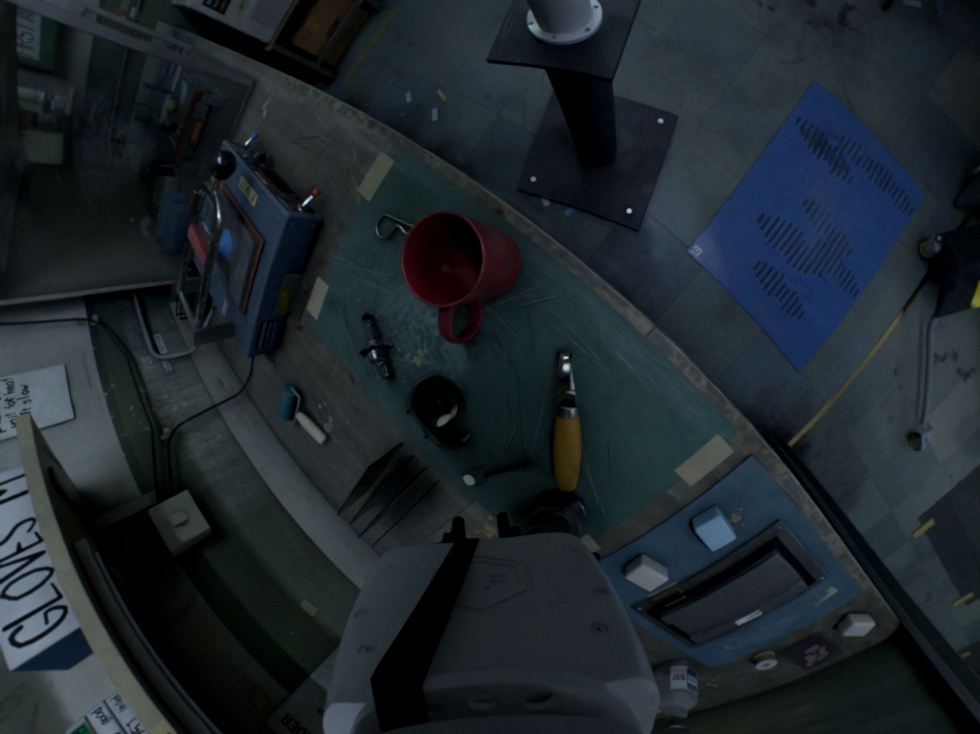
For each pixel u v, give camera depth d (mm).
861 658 212
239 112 458
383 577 106
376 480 472
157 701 99
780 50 563
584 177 953
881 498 690
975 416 460
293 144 419
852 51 441
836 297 706
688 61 717
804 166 659
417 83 1088
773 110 652
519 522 401
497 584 99
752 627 294
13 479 118
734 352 899
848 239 645
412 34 1034
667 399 301
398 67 1098
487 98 1009
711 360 935
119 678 89
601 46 342
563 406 318
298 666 300
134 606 203
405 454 450
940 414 542
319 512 545
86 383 329
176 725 95
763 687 299
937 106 352
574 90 493
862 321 675
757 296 830
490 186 1088
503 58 399
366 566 518
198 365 568
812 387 797
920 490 597
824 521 242
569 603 82
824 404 783
